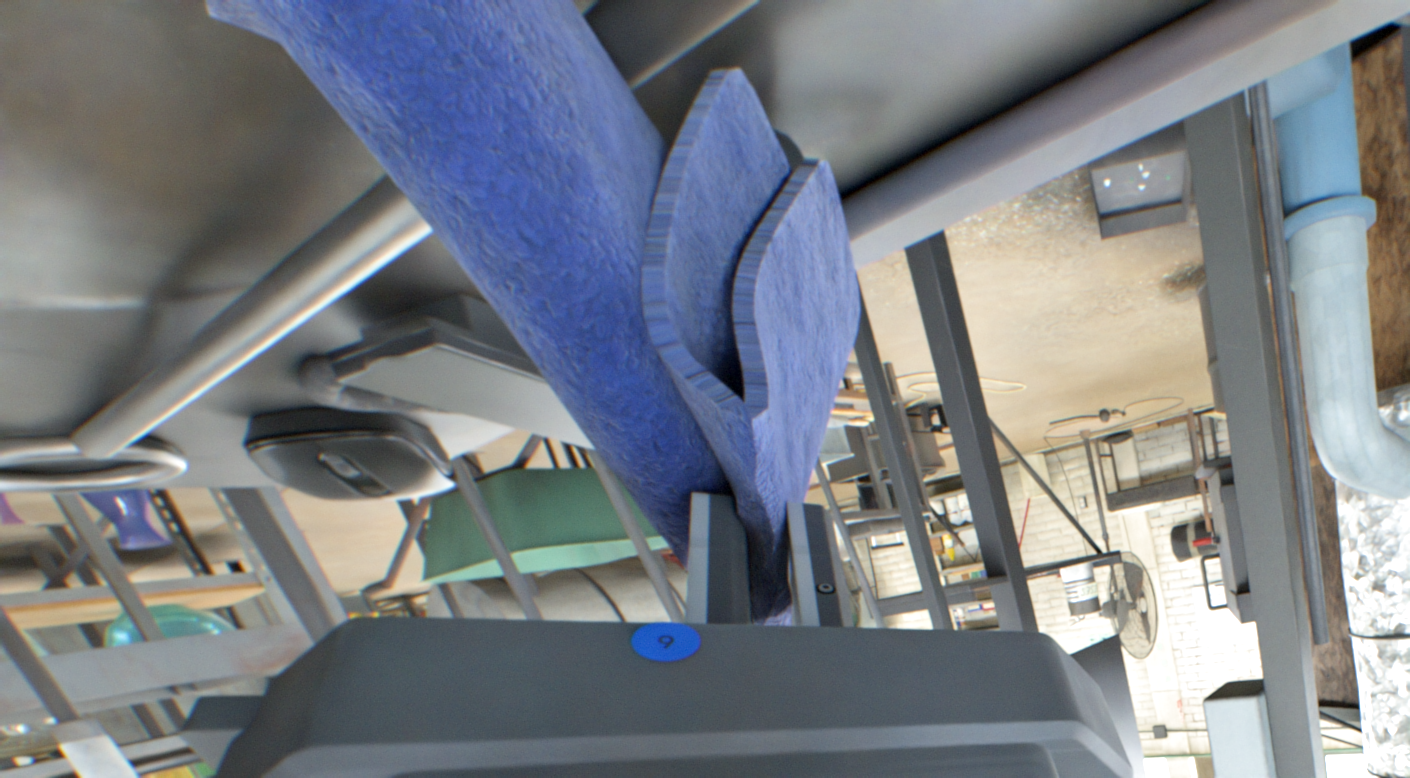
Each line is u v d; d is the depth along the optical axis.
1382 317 1.514
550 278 0.125
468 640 0.094
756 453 0.134
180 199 0.203
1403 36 1.251
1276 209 0.568
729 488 0.164
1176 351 3.957
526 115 0.116
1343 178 0.908
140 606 1.450
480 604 3.384
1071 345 3.437
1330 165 0.902
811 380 0.180
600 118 0.129
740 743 0.099
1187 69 0.212
